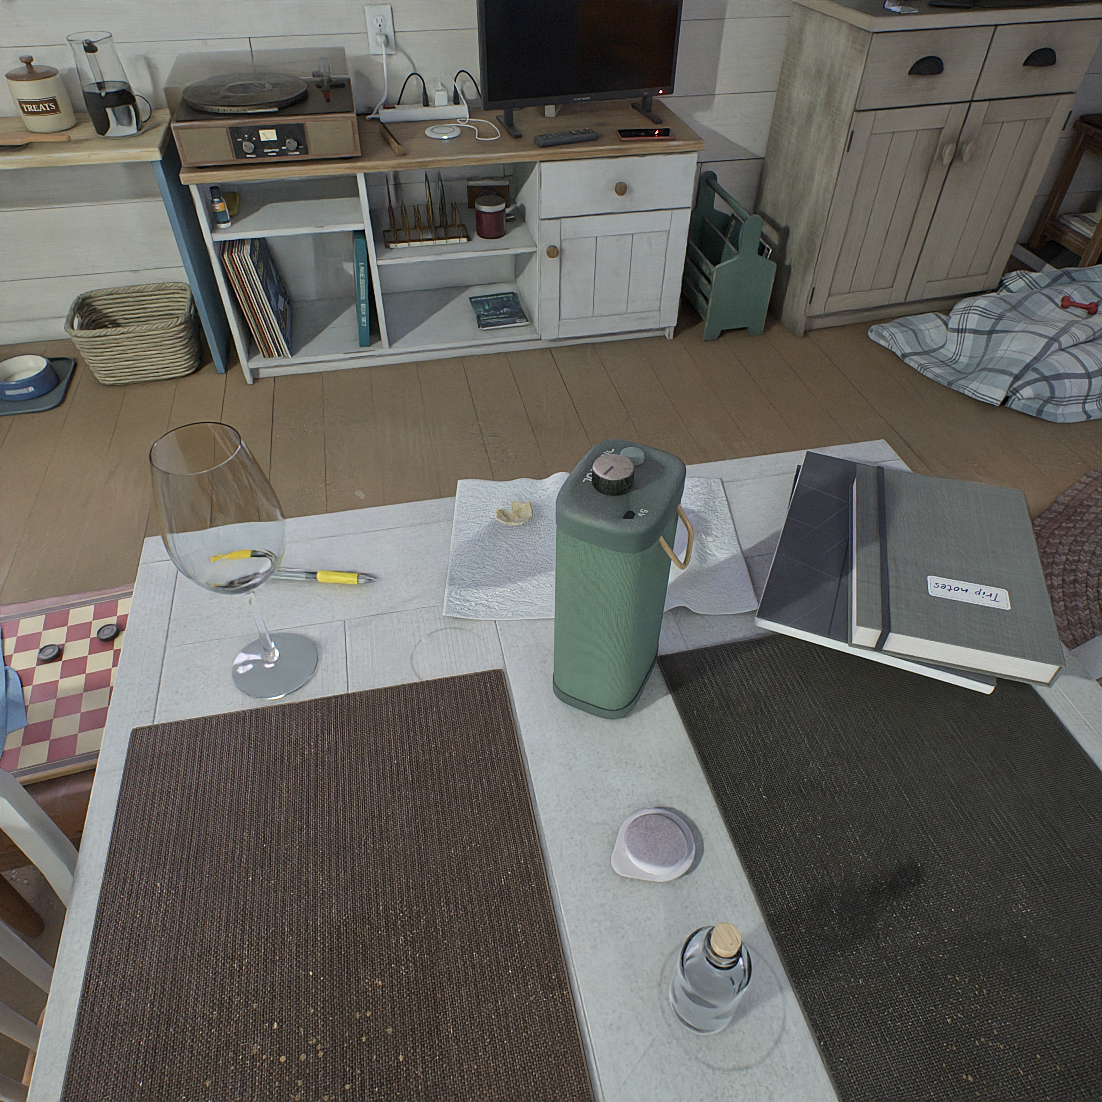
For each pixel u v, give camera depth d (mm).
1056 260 2974
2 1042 1132
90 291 2376
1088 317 2423
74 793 1006
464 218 2411
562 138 2096
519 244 2278
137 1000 489
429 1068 464
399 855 556
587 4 2052
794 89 2352
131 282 2481
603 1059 470
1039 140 2340
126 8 2030
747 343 2560
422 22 2186
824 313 2528
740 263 2406
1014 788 596
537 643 696
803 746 621
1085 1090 459
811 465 818
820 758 614
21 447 2135
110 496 1992
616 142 2128
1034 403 2254
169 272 2485
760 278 2456
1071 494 2012
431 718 637
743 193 2712
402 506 826
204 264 2337
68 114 2027
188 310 2303
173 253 2449
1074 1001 492
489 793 590
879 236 2403
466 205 2485
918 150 2249
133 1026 479
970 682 624
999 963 508
